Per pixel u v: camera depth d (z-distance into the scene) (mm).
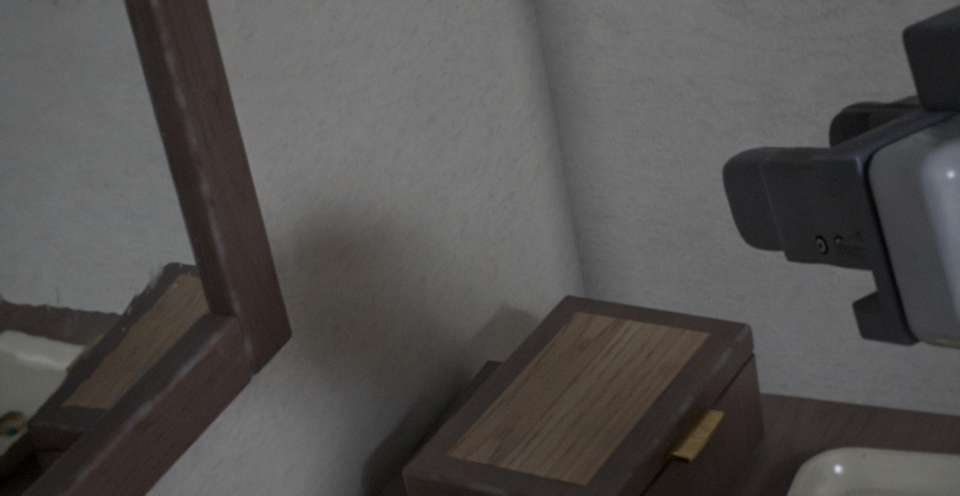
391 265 1363
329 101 1280
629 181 1557
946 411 1532
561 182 1578
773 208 568
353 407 1335
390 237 1359
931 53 501
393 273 1366
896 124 510
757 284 1552
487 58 1457
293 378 1269
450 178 1424
